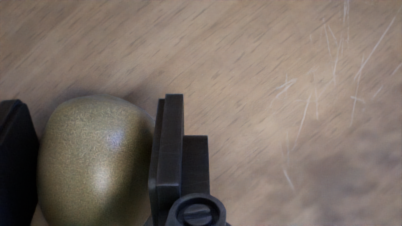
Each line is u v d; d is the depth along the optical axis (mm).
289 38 150
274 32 150
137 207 115
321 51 151
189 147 106
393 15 152
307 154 153
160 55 148
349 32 151
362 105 154
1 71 144
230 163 152
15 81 145
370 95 153
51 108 146
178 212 86
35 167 116
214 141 151
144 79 148
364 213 156
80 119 103
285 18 150
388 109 154
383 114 154
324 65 152
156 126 101
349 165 155
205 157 104
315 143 153
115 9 145
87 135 102
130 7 146
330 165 154
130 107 115
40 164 107
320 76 152
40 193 108
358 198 156
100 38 146
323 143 154
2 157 93
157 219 94
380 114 154
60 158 102
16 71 144
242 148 152
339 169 154
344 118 153
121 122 108
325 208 155
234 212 153
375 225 157
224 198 153
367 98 153
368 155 155
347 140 154
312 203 155
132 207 113
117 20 146
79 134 102
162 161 90
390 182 156
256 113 151
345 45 152
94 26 145
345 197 155
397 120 155
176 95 109
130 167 109
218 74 150
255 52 150
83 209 104
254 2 149
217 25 148
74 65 146
